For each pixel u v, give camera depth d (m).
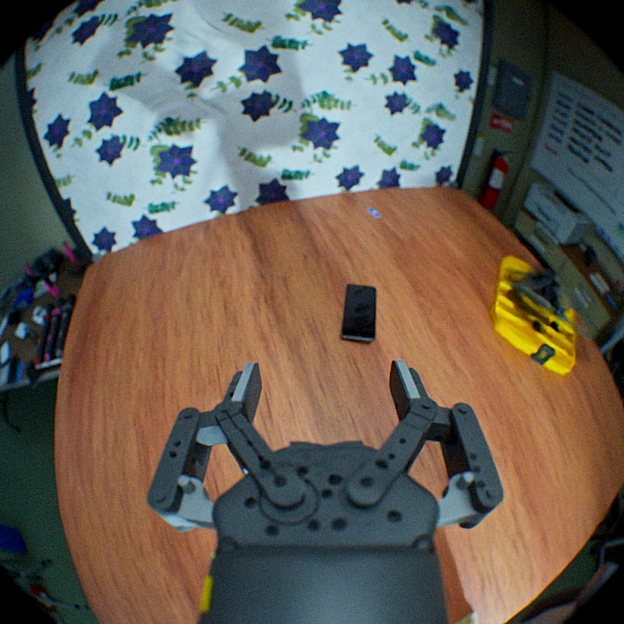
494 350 0.488
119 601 0.161
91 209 0.576
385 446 0.092
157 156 0.559
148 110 0.442
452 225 0.756
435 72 0.521
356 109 0.618
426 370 0.471
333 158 0.743
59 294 0.829
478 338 0.508
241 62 0.427
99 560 0.215
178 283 0.616
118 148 0.484
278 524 0.070
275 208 0.798
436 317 0.543
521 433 0.374
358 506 0.071
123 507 0.305
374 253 0.663
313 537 0.065
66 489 0.293
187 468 0.092
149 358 0.492
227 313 0.557
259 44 0.395
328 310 0.558
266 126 0.603
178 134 0.534
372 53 0.464
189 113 0.499
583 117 0.560
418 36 0.407
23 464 0.859
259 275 0.621
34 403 1.185
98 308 0.577
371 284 0.600
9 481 0.699
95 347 0.504
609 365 0.740
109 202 0.593
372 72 0.519
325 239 0.697
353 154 0.747
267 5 0.293
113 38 0.210
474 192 1.496
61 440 0.357
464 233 0.733
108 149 0.470
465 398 0.432
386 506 0.073
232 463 0.379
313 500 0.078
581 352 0.461
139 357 0.492
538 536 0.230
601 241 0.860
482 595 0.185
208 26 0.306
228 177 0.696
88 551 0.219
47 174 0.391
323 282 0.604
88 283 0.639
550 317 0.506
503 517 0.282
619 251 0.711
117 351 0.500
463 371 0.465
